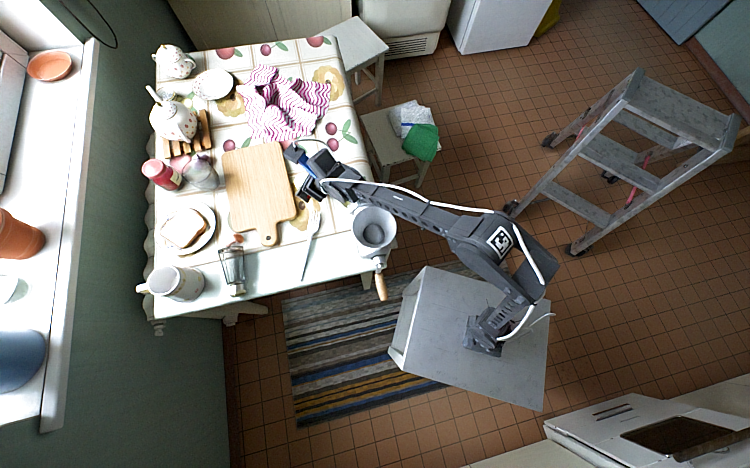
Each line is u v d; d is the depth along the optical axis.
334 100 1.066
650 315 1.613
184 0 1.543
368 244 0.678
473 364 0.850
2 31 0.857
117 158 0.984
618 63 2.251
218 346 1.371
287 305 1.534
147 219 0.983
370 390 1.420
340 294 1.566
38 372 0.632
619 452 0.978
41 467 0.591
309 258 0.871
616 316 1.602
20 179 0.778
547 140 1.891
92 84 0.905
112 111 1.008
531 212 1.790
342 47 1.580
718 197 1.889
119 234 0.922
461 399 1.432
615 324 1.588
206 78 1.059
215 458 1.166
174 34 1.614
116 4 1.158
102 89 0.984
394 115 1.401
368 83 2.070
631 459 0.928
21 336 0.610
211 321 1.357
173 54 0.989
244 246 0.872
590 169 1.915
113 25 1.112
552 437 1.308
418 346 0.860
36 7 0.825
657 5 2.382
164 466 0.903
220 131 1.002
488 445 1.373
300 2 1.685
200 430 1.111
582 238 1.601
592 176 1.898
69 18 0.909
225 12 1.641
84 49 0.936
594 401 1.456
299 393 1.402
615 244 1.745
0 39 0.830
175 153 0.949
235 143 0.989
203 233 0.869
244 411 1.373
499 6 1.852
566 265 1.687
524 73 2.171
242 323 1.502
